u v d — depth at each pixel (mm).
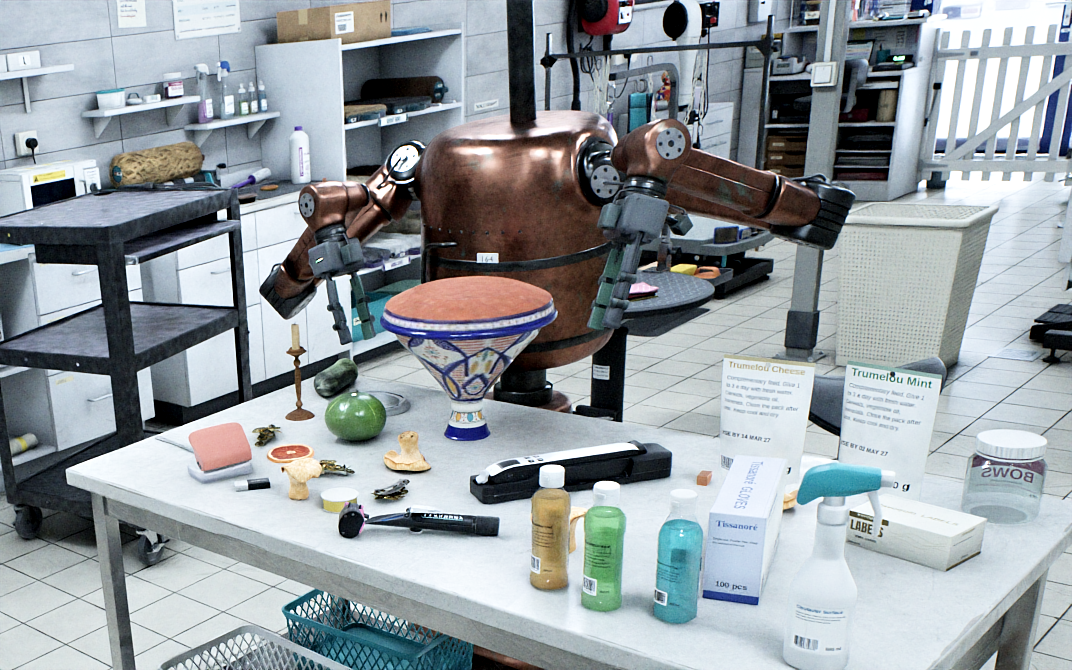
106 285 3412
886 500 1644
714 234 5948
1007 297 5513
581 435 2149
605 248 2392
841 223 1975
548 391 2639
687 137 1833
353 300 5960
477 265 2427
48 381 4492
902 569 1563
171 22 5065
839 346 4844
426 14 6078
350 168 5834
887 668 1353
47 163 4640
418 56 5739
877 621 1450
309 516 1939
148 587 3629
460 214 2418
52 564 3865
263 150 5542
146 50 5015
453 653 2561
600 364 3950
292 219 5068
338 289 5354
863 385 1766
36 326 4432
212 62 5256
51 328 3993
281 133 5428
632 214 1832
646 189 1844
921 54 7667
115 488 2173
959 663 1651
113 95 4802
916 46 7874
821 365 4894
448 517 1802
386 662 2389
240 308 3921
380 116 5329
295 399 2532
